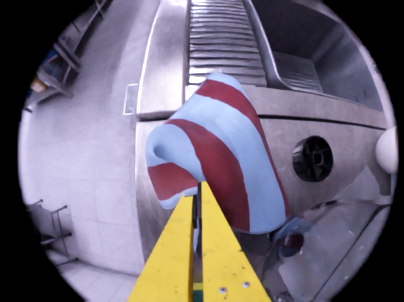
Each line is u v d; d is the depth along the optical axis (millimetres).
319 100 215
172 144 113
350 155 207
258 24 238
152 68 209
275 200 149
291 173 198
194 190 99
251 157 132
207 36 238
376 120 224
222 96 178
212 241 66
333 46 371
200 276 176
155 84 205
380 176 207
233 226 165
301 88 489
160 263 55
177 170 110
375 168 208
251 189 129
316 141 196
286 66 498
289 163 200
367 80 271
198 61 229
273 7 308
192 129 130
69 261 805
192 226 82
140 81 207
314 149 200
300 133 206
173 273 51
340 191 198
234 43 238
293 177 198
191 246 69
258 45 262
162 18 225
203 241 66
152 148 108
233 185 118
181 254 59
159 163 109
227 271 51
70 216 987
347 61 331
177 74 208
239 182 119
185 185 104
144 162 192
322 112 213
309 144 198
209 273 51
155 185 120
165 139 112
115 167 1064
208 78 202
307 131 207
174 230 72
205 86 199
